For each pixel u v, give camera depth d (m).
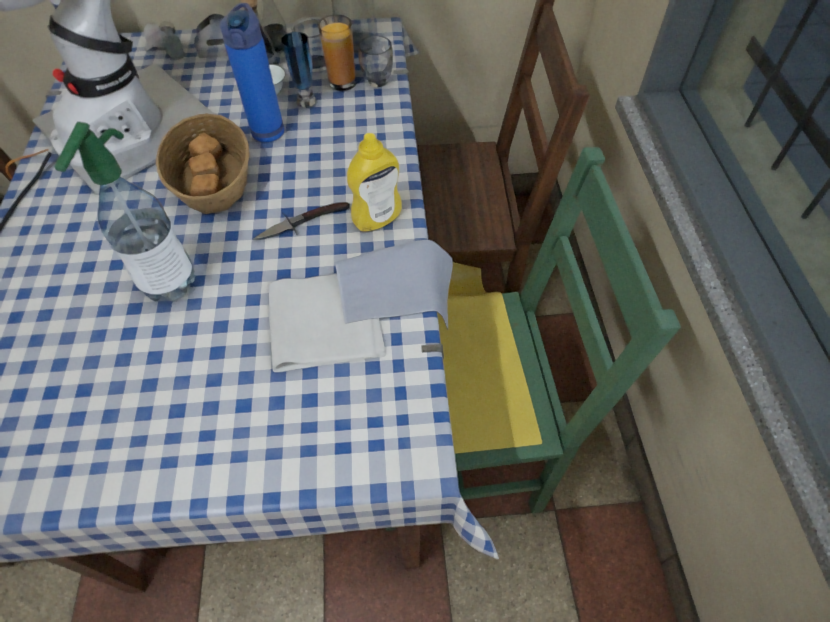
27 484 0.845
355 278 1.024
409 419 0.892
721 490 1.179
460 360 1.290
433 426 0.885
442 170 1.627
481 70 1.763
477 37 1.676
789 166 1.257
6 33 1.549
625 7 1.432
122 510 0.822
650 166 1.263
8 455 0.870
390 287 1.026
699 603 1.309
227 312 1.007
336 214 1.130
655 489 1.477
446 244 1.478
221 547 1.511
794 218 1.174
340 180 1.182
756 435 1.047
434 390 0.918
